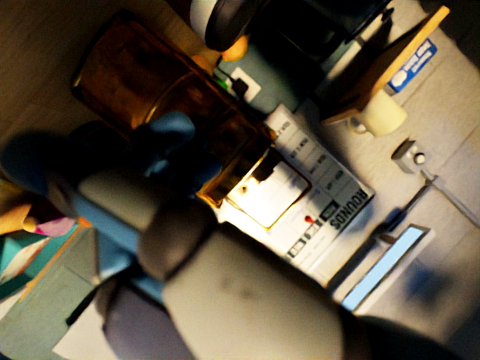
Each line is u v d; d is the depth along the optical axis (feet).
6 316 1.858
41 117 0.692
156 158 0.257
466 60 1.892
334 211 1.901
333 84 1.836
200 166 0.338
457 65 1.892
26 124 0.665
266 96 1.809
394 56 1.405
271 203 1.855
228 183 0.704
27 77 0.568
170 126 0.258
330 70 1.831
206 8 0.527
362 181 1.874
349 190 1.890
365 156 1.920
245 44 1.506
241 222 1.855
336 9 1.186
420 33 1.334
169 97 0.661
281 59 1.787
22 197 0.891
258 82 1.793
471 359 2.212
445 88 1.905
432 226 2.033
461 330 2.168
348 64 1.828
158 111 0.665
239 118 0.724
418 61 1.473
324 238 1.920
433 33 1.848
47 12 0.502
